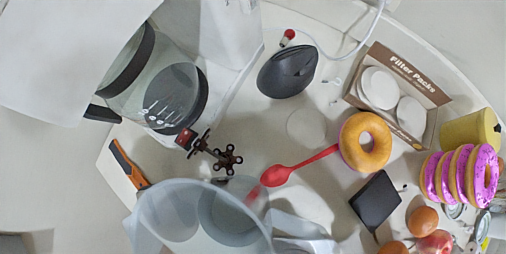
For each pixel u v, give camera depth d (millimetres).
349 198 254
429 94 254
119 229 480
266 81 273
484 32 131
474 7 120
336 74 315
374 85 266
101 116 179
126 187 264
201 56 296
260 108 301
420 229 190
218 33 192
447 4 158
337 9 295
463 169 154
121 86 129
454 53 215
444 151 256
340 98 302
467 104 241
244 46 239
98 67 68
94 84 69
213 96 273
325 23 347
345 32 337
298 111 298
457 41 192
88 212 311
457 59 218
